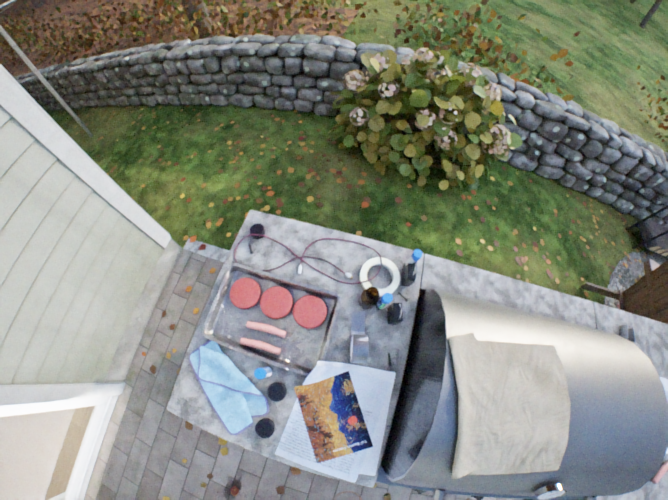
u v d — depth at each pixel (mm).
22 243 630
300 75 2082
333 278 688
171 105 2697
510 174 2089
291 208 1885
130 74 2315
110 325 1150
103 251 1042
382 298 574
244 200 1928
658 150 1428
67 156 728
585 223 1841
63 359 855
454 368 389
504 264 1662
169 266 1623
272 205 1900
